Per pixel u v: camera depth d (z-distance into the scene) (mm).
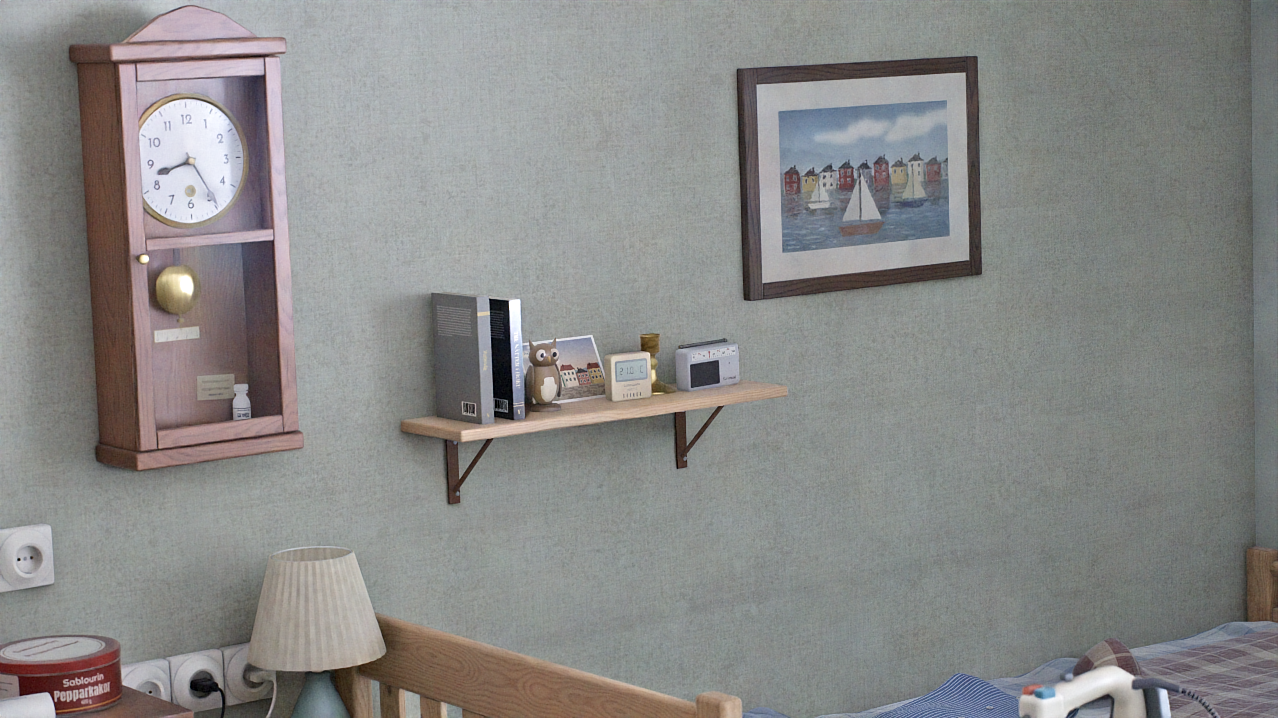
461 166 4353
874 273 4842
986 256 5021
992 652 5107
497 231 4402
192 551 4130
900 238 4875
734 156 4668
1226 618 5472
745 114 4649
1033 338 5106
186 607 4132
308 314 4214
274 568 4050
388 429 4313
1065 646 5216
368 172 4256
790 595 4814
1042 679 5009
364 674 4207
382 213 4276
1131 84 5203
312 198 4203
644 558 4622
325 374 4239
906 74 4849
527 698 3861
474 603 4431
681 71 4589
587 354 4504
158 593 4103
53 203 3958
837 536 4866
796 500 4805
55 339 3976
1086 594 5238
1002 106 5016
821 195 4763
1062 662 5053
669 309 4613
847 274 4807
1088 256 5172
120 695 3695
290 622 4019
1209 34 5315
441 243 4343
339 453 4265
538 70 4424
